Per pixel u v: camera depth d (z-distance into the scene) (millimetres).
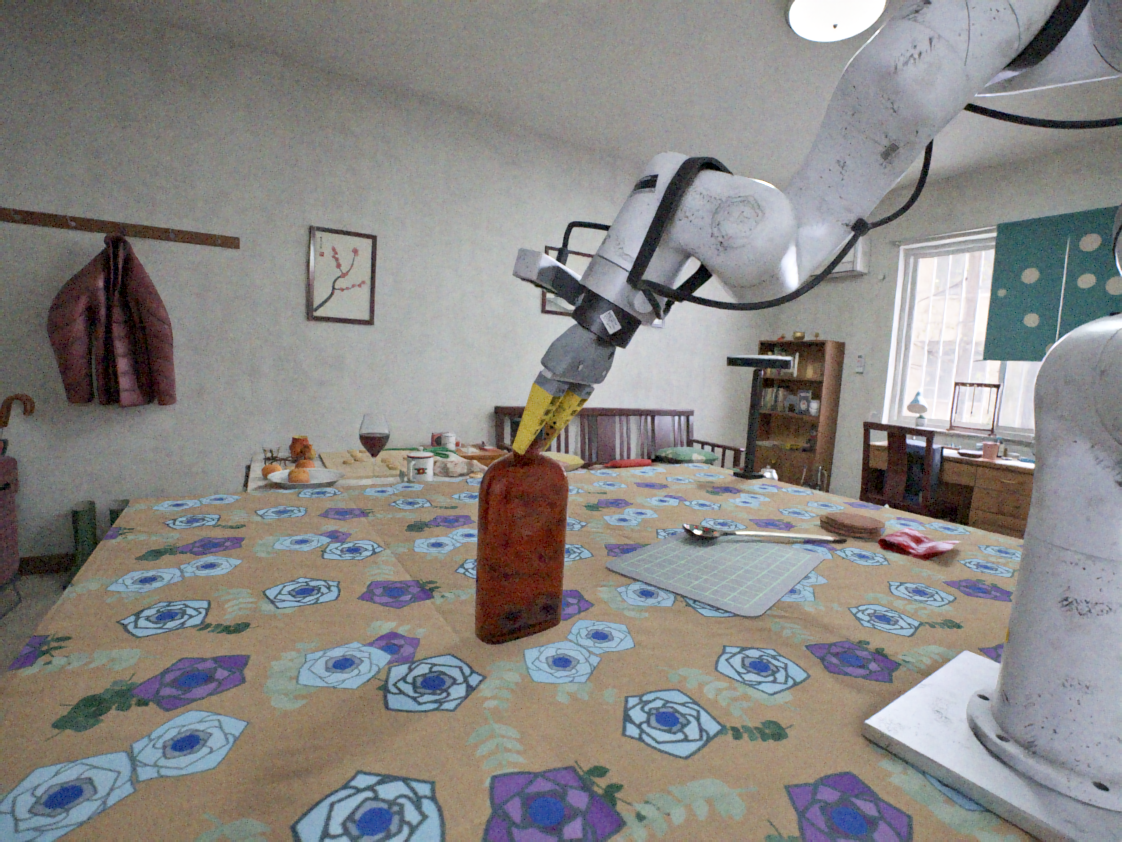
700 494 1181
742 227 358
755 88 2667
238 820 273
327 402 2937
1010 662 352
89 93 2207
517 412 3471
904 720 376
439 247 3149
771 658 486
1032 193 3096
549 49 2452
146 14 2227
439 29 2328
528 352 3553
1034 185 3085
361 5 2169
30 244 2177
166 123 2373
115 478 2458
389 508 918
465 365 3336
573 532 849
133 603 504
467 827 283
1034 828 284
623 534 854
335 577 611
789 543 849
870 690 437
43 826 255
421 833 277
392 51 2516
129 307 2315
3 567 1947
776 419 4832
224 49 2447
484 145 3204
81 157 2227
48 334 2139
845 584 680
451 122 3079
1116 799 288
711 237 376
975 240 3472
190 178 2457
